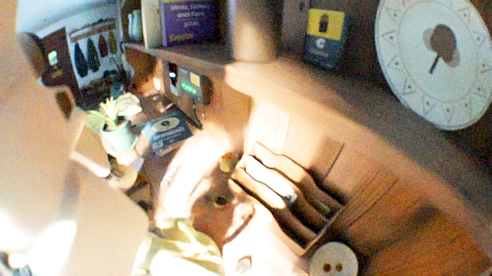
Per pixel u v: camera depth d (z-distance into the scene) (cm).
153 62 99.2
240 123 50.4
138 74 100.1
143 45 45.0
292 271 30.5
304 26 23.9
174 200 45.2
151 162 56.4
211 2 32.8
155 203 43.5
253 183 42.4
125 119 61.2
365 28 16.8
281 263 32.4
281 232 34.8
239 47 18.3
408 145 7.8
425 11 8.0
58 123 5.2
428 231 13.7
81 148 17.2
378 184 24.2
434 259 8.0
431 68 10.6
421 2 7.7
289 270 30.8
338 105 11.3
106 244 7.3
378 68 18.1
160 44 36.7
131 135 60.7
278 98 13.7
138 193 14.2
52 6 71.7
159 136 64.9
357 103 12.1
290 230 37.4
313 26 18.8
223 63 18.9
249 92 16.0
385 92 16.5
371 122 9.7
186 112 82.6
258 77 14.9
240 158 59.2
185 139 65.9
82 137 18.5
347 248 32.3
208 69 19.7
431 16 7.6
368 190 26.3
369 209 27.1
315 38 19.5
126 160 55.8
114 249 8.0
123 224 9.7
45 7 58.9
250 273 30.5
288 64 20.4
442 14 6.0
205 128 71.9
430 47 9.7
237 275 29.3
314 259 31.7
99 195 7.8
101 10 212.2
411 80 13.2
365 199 27.4
